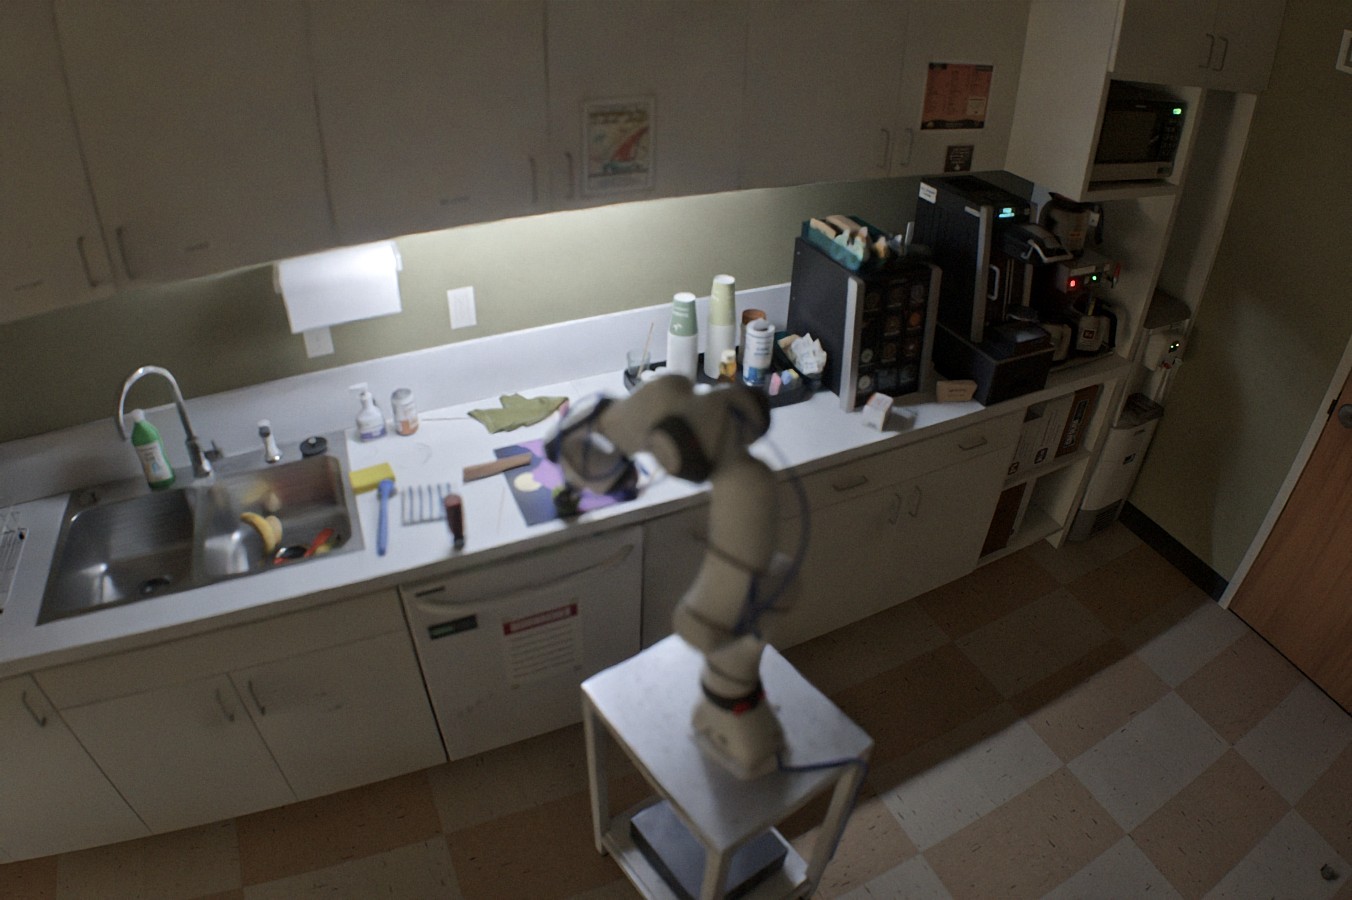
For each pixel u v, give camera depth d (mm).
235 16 1277
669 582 2107
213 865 1873
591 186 1777
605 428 1390
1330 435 2226
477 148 1622
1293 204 2193
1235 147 2324
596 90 1662
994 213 2141
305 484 2047
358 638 1764
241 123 1385
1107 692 2446
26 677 1420
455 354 2170
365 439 2080
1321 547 2309
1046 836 2013
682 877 1734
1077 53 1905
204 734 1715
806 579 2367
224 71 1320
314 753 1901
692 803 1370
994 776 2204
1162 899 1792
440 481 1955
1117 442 2804
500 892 1907
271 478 1994
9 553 1633
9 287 1315
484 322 2180
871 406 2153
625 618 2083
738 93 1802
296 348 1980
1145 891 1821
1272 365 2405
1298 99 2069
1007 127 2197
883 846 2030
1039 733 2327
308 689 1780
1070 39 1912
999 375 2226
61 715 1507
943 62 1984
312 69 1411
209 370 1900
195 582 1610
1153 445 2989
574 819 2110
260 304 1878
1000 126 2184
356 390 2012
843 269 2144
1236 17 1923
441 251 2021
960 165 2196
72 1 1122
